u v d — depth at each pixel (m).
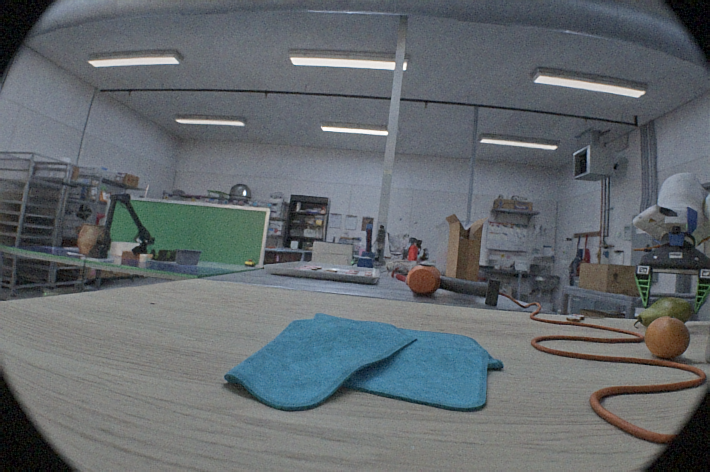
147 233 2.736
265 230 3.436
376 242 2.250
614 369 0.286
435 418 0.181
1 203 3.342
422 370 0.255
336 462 0.132
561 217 6.237
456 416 0.185
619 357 0.311
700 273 0.501
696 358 0.315
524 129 4.874
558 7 1.974
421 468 0.132
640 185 4.142
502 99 4.042
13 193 3.505
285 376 0.212
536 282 6.020
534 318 0.552
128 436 0.127
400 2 2.098
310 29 3.044
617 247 4.518
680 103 3.355
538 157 6.059
